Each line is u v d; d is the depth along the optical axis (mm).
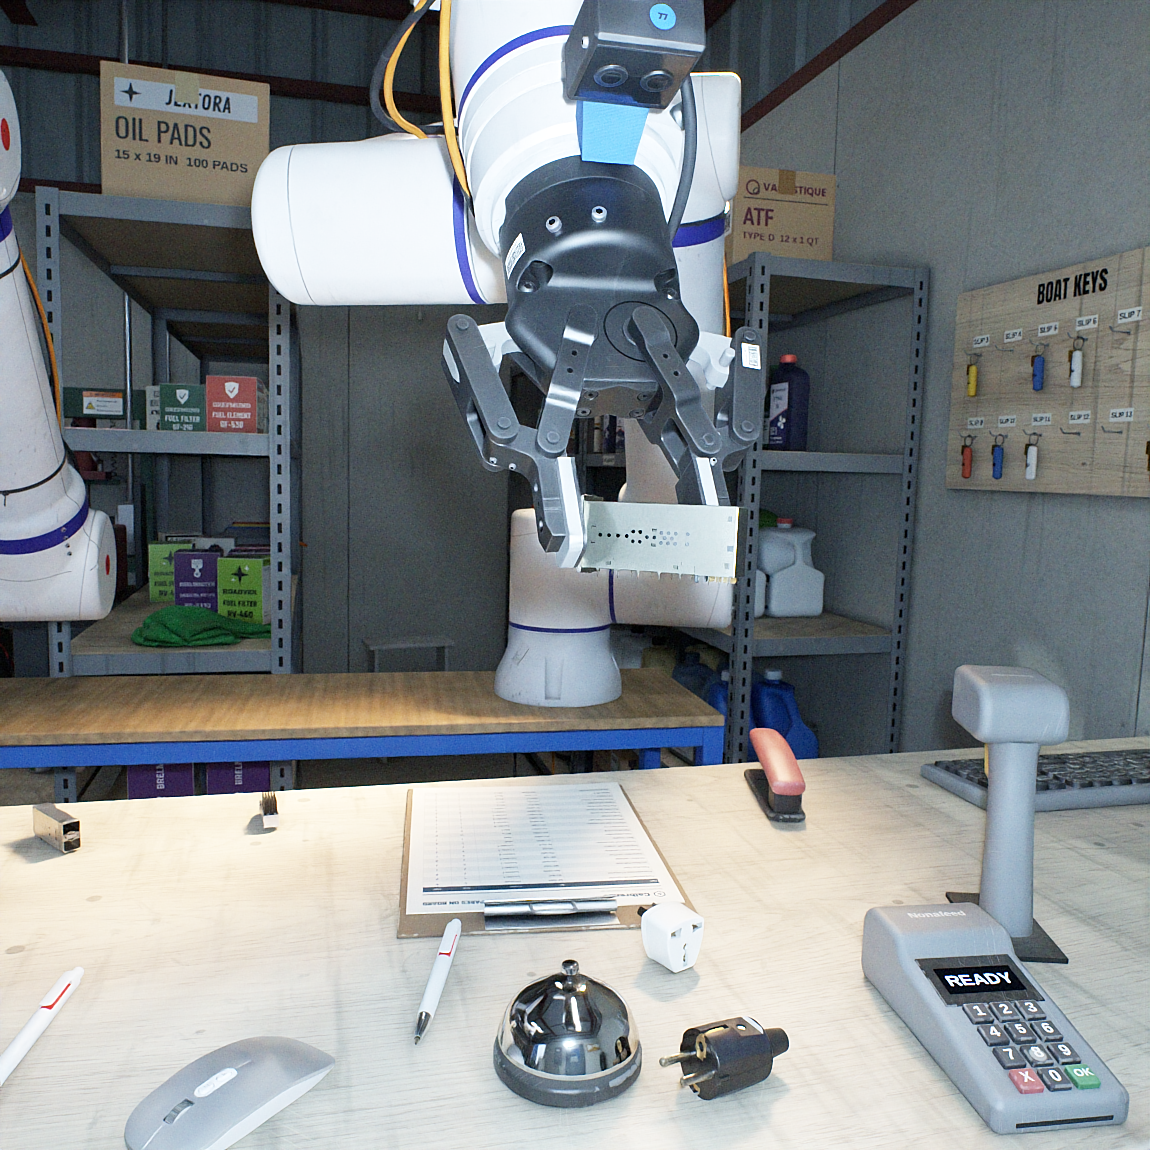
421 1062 537
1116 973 652
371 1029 568
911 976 576
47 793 1952
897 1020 591
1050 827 929
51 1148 458
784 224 2247
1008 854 696
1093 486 1684
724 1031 513
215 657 1844
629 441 1271
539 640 1402
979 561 2006
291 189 566
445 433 4578
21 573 1227
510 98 402
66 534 1230
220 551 2293
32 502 1175
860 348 2439
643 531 353
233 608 2152
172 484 4279
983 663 1995
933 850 865
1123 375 1618
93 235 1984
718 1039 506
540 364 379
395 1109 497
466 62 432
